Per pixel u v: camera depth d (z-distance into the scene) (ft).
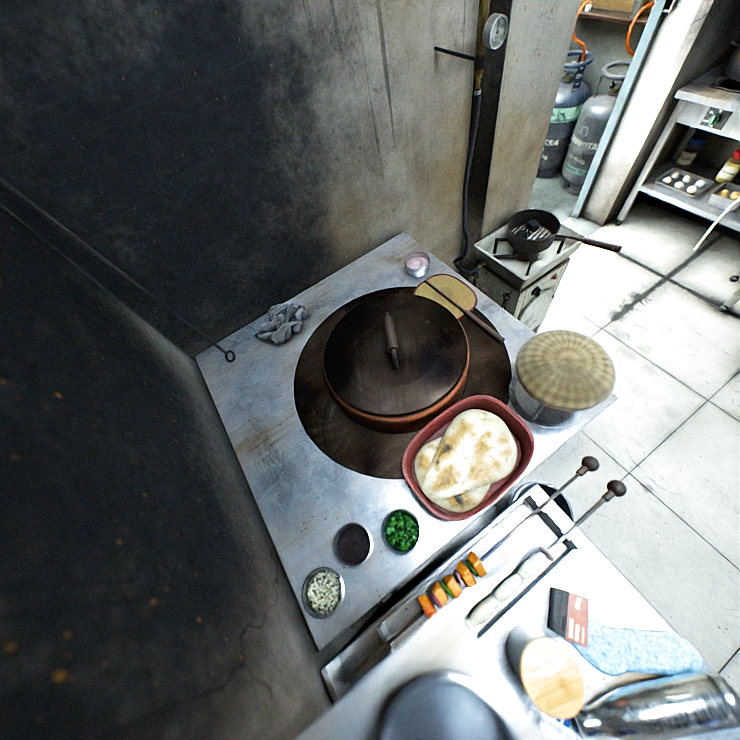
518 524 2.504
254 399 3.082
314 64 2.434
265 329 3.362
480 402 2.589
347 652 2.278
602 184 7.123
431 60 2.900
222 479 2.463
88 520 1.238
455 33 2.863
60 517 1.146
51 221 2.029
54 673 0.870
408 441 2.648
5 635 0.828
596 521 4.704
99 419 1.637
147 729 0.988
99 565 1.168
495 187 3.952
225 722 1.240
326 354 2.813
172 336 3.253
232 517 2.247
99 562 1.175
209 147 2.407
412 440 2.441
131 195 2.335
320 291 3.691
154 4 1.832
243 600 1.795
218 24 2.022
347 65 2.559
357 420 2.790
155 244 2.628
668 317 6.194
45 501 1.133
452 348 2.635
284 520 2.480
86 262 2.447
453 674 1.007
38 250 2.090
